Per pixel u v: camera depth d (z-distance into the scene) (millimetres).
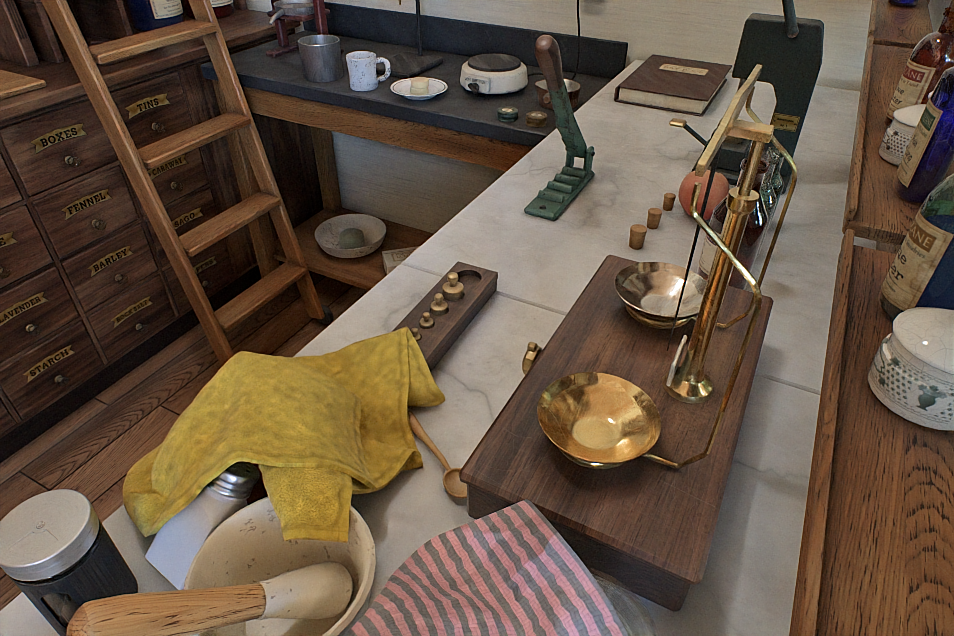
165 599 381
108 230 1798
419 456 604
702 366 574
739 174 1096
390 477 578
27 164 1554
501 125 1486
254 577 491
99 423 1869
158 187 1902
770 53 1000
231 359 584
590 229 976
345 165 2479
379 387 656
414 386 657
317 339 761
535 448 536
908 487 316
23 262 1615
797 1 1493
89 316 1825
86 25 1927
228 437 500
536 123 1467
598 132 1293
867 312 432
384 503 576
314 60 1690
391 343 680
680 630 486
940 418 339
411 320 743
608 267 761
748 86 465
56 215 1654
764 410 672
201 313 1799
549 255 915
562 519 483
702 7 1594
